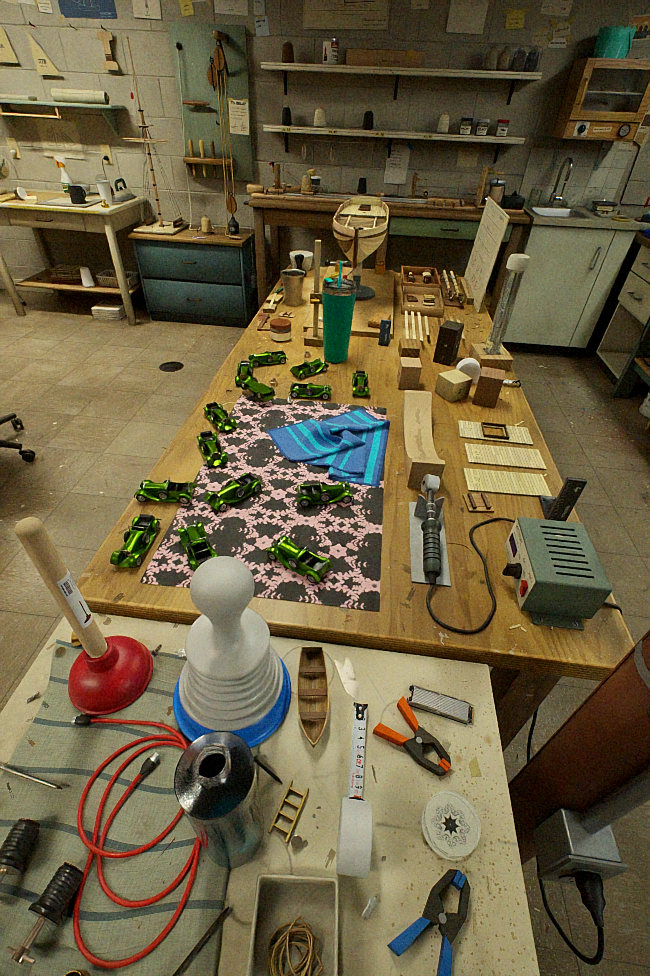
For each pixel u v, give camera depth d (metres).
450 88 2.807
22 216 3.061
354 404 1.091
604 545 1.878
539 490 0.861
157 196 3.170
